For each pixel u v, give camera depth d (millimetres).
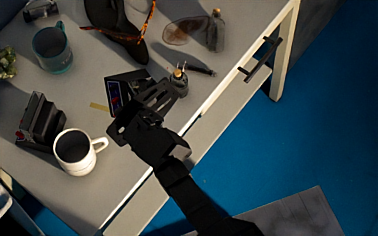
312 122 2330
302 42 2235
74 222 1535
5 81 1716
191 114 1603
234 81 2206
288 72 2421
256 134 2341
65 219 1541
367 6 2484
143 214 2066
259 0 1705
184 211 1102
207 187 2289
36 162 1611
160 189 2091
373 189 2204
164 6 1739
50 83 1695
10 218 1727
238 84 2199
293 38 2117
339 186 2224
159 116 1301
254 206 2238
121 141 1372
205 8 1719
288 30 1953
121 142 1372
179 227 2246
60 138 1546
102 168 1580
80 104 1658
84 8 1773
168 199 2291
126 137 1245
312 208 1454
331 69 2401
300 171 2264
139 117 1243
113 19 1736
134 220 2062
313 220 1443
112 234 2054
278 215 1458
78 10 1773
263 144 2323
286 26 1944
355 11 2482
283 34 1989
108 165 1581
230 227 1051
